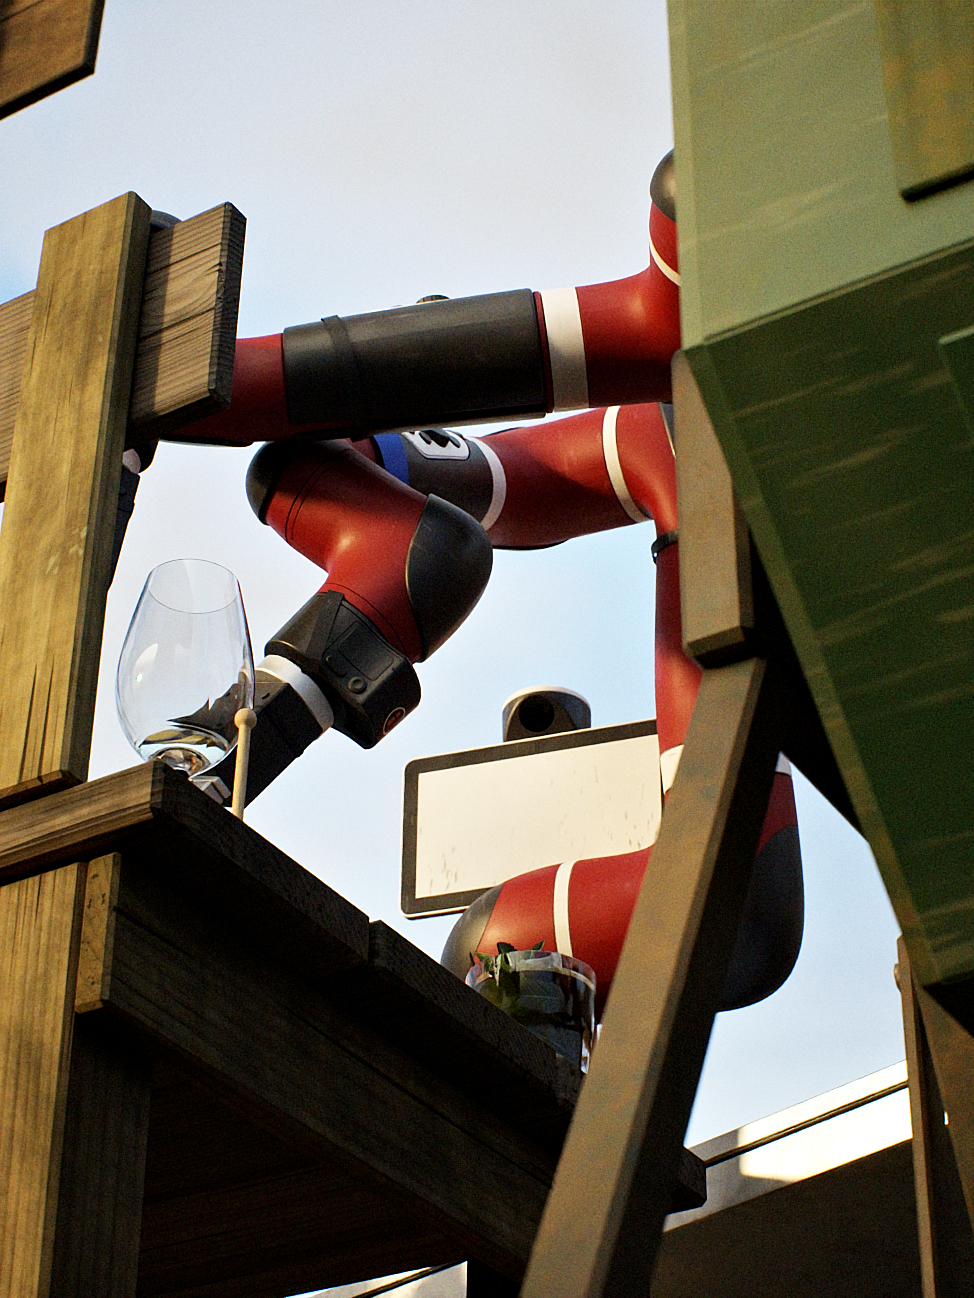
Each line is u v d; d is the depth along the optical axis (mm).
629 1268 757
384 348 1870
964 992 878
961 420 825
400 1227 1718
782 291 842
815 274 838
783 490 852
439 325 1873
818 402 841
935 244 817
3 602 1413
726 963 881
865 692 858
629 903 2120
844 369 835
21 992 1291
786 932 2116
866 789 867
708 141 896
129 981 1280
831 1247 1863
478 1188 1514
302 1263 1773
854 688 859
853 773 868
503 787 2364
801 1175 1671
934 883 865
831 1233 1841
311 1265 1776
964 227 814
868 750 863
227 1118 1578
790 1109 1699
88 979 1270
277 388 1878
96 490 1421
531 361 1866
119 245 1522
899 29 867
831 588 854
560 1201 777
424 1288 1897
